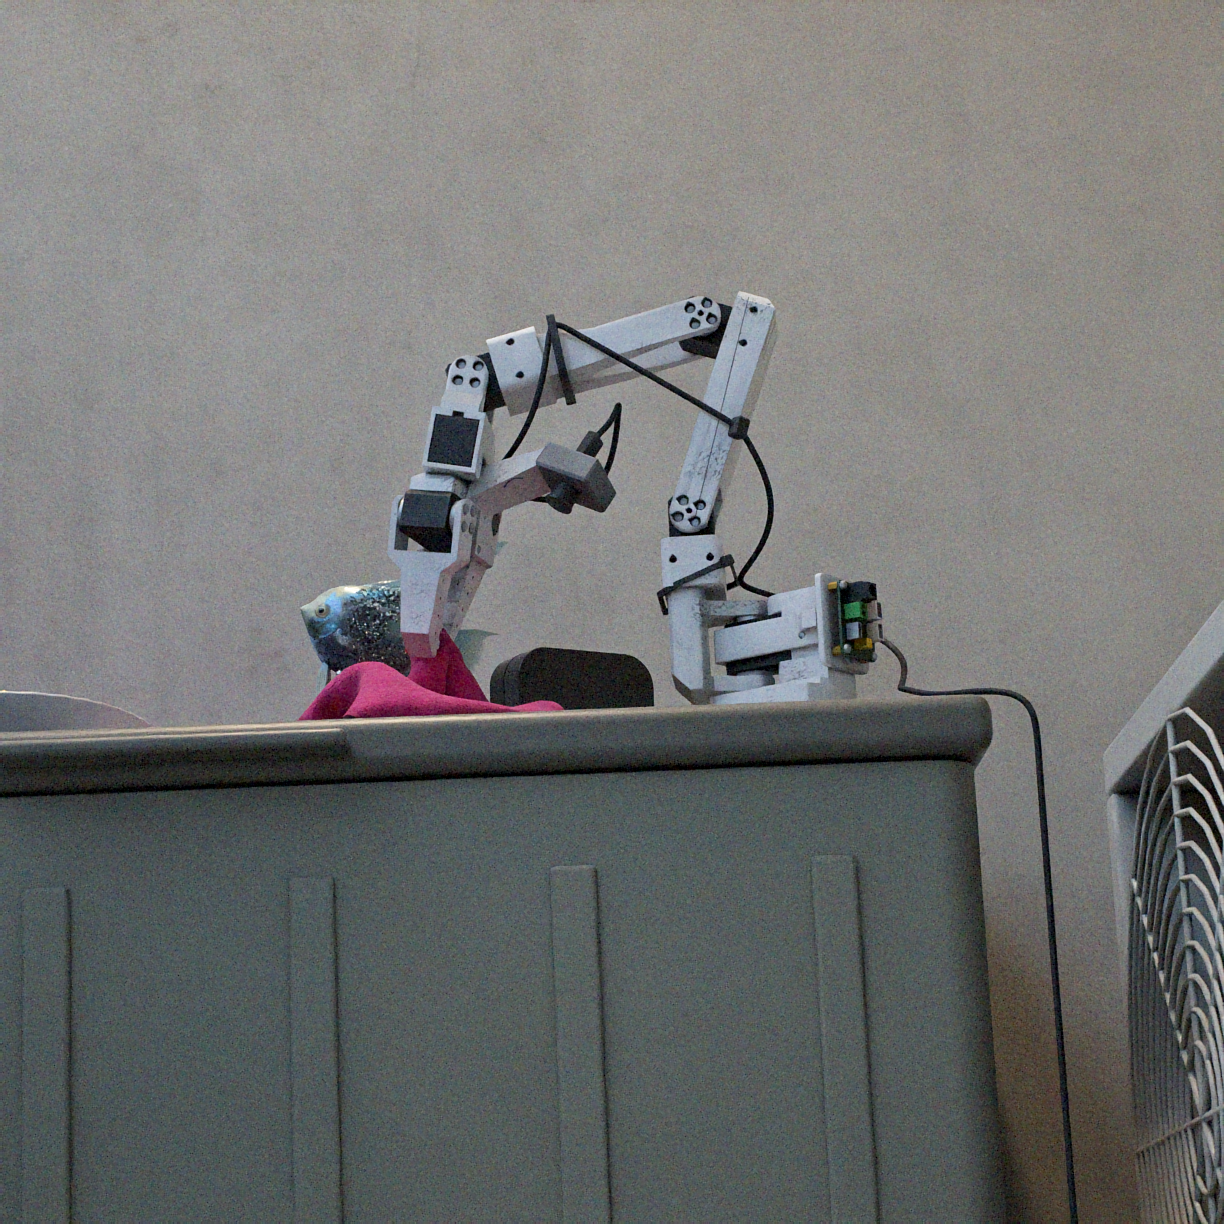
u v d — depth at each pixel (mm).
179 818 1828
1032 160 2348
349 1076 1799
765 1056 1807
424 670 1956
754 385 1975
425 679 1956
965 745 1838
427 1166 1790
